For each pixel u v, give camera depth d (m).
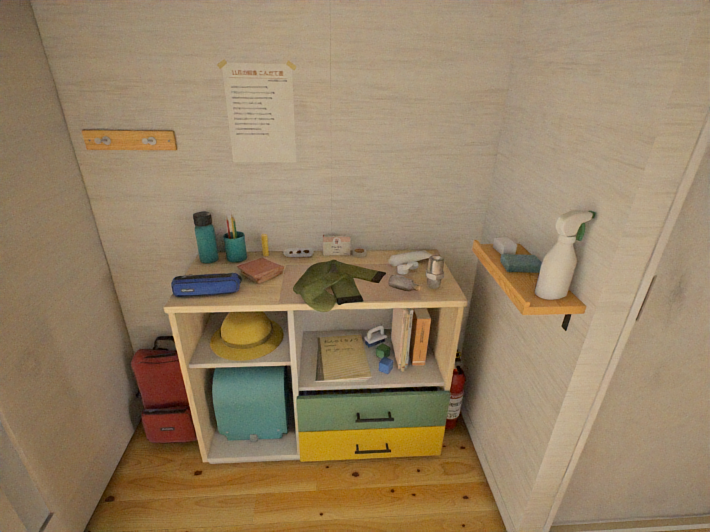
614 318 0.918
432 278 1.265
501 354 1.396
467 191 1.465
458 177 1.438
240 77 1.242
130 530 1.336
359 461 1.583
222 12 1.164
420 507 1.425
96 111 1.260
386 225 1.504
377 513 1.403
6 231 1.021
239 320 1.374
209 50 1.205
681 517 1.408
